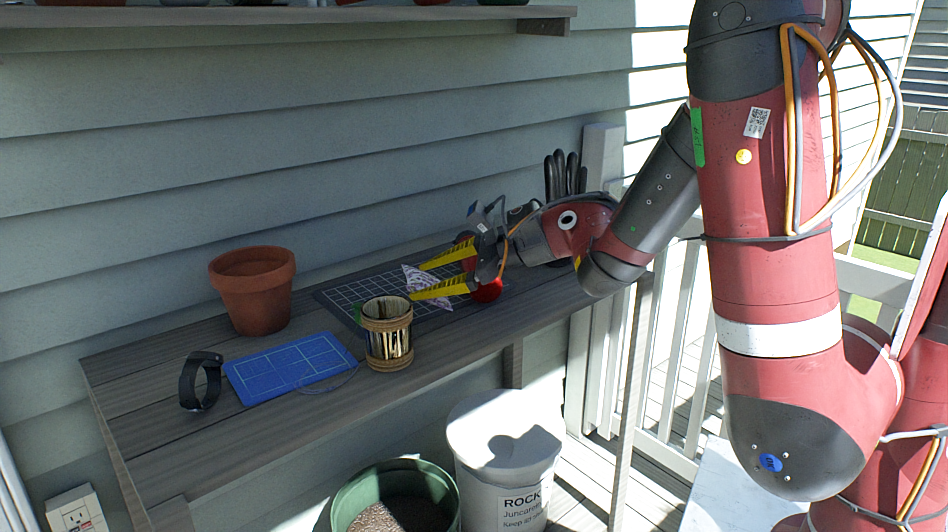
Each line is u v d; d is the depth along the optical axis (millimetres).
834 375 520
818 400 519
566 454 1963
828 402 521
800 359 510
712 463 989
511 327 1062
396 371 935
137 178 951
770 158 480
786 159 477
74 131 888
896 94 533
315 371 928
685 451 1726
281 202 1129
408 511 1411
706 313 2618
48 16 682
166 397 873
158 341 1013
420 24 1208
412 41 1222
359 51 1148
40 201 875
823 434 526
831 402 522
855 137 3233
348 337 1028
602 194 919
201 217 1039
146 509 685
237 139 1042
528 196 1592
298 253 1186
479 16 1084
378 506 1424
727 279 526
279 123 1086
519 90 1463
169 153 975
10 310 900
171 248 1016
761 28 461
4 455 925
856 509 693
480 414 1523
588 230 886
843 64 2782
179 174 990
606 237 802
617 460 1476
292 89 1074
